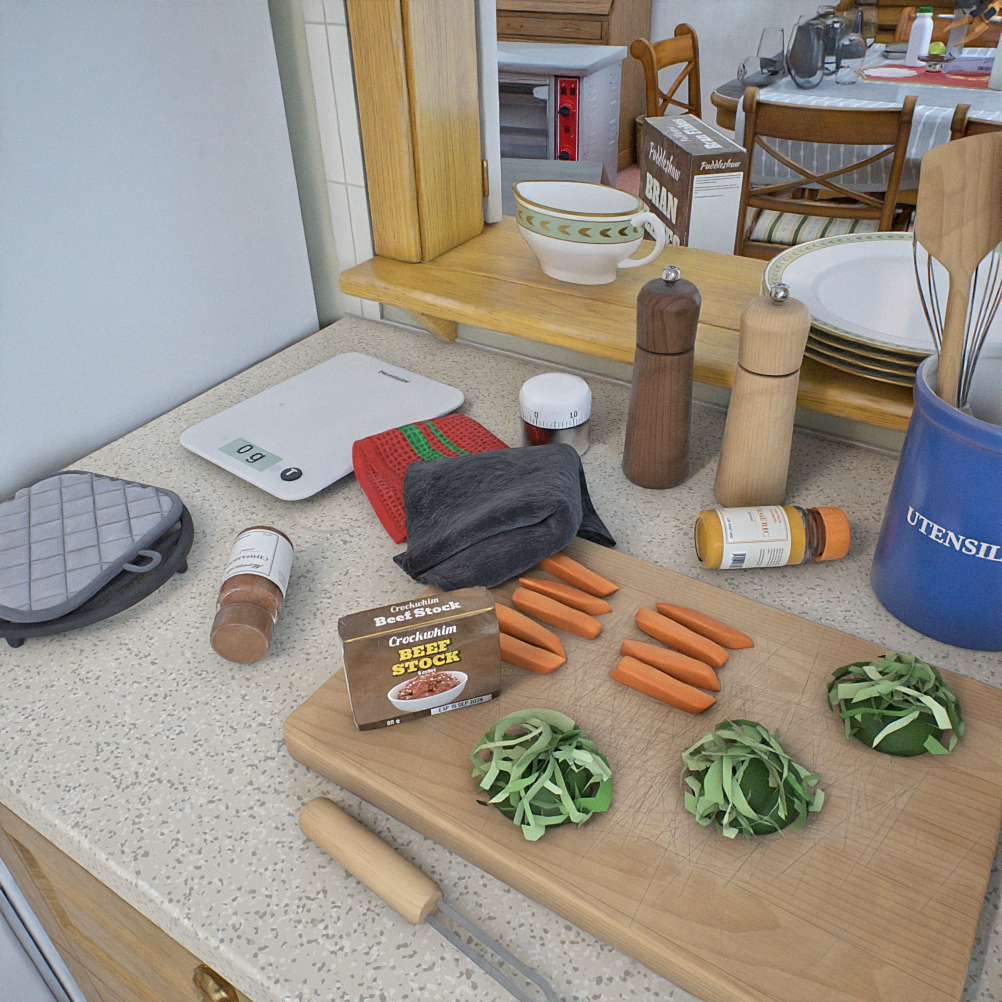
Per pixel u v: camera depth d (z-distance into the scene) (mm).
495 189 1018
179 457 806
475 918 442
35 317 759
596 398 869
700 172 990
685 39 3175
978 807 458
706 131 1061
